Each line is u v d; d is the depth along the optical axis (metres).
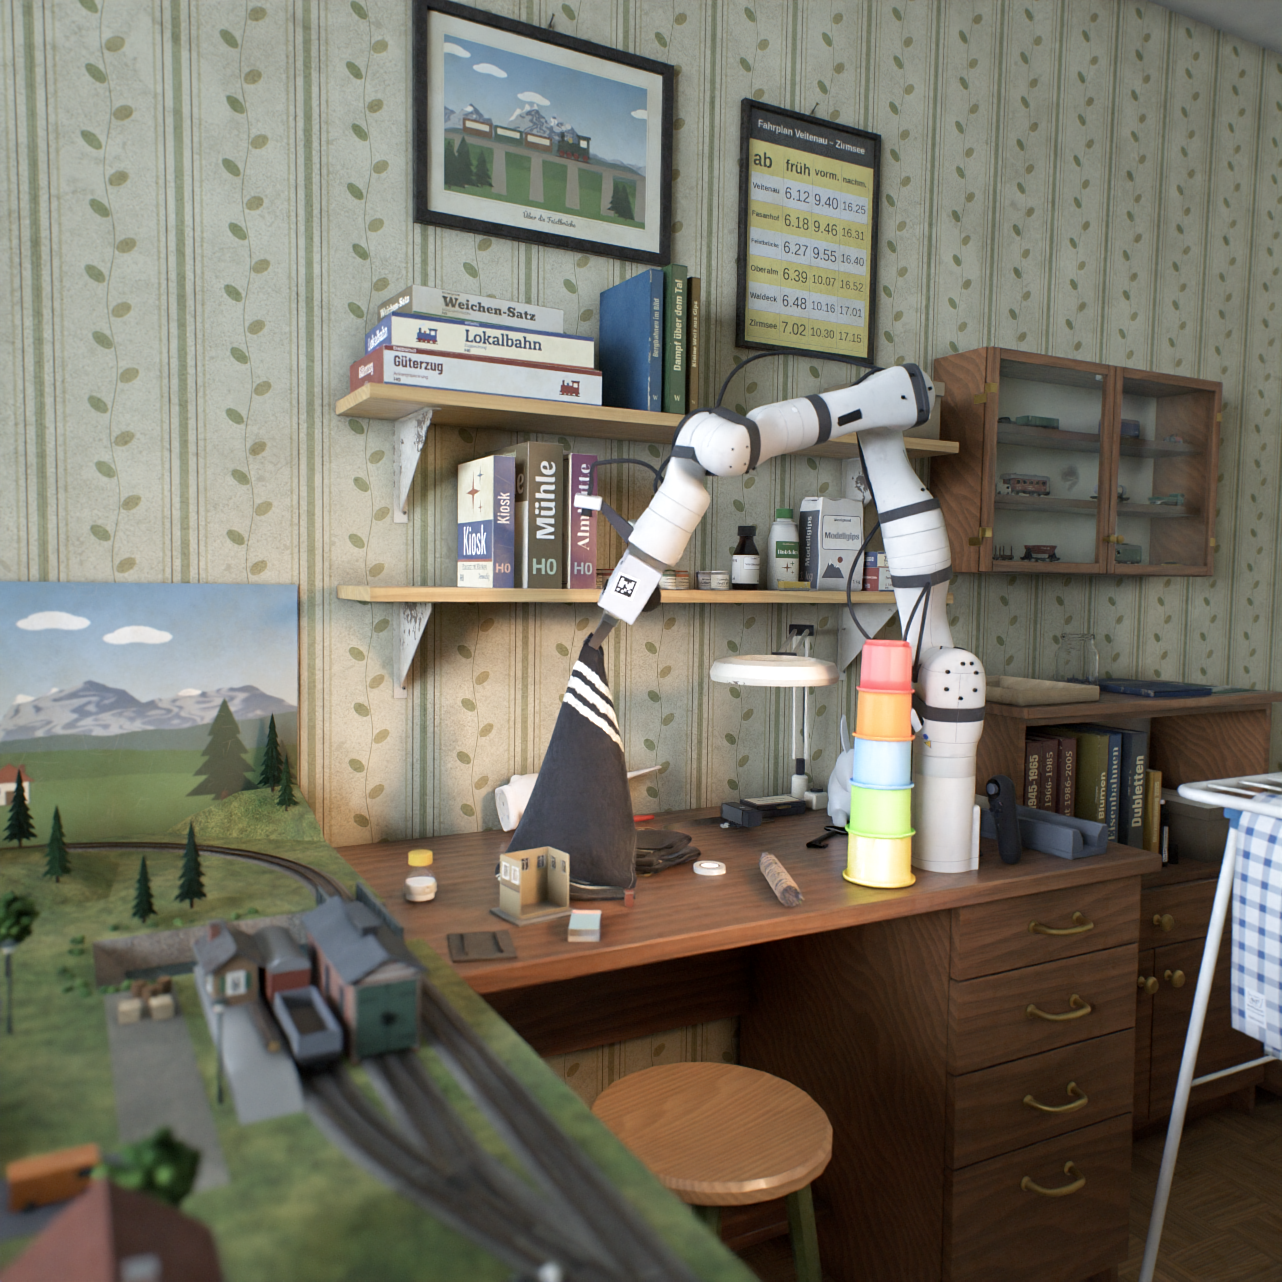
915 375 1.515
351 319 1.634
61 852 1.216
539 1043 1.806
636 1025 1.896
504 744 1.796
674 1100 1.477
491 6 1.711
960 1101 1.561
